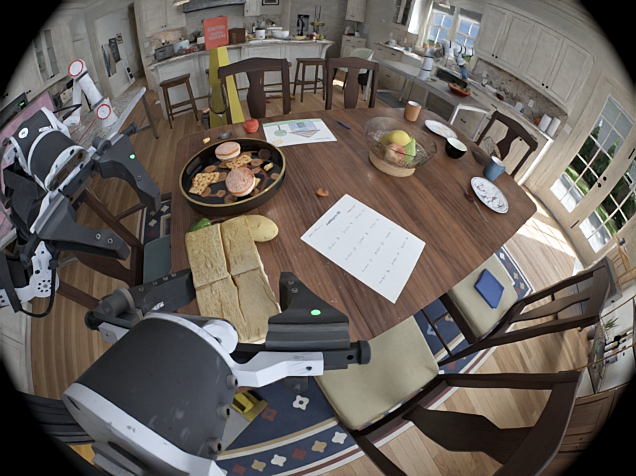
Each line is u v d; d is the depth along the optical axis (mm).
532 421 643
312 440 745
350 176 717
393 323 438
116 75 3296
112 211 1421
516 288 1343
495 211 713
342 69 2988
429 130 1060
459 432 288
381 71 3760
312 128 893
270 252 518
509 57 1626
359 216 610
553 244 1738
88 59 1834
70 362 619
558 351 958
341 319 107
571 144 1481
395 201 667
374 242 561
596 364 544
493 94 2168
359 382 588
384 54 3471
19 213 78
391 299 472
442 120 1215
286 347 92
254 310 151
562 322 350
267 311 151
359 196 663
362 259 528
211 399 53
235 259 173
